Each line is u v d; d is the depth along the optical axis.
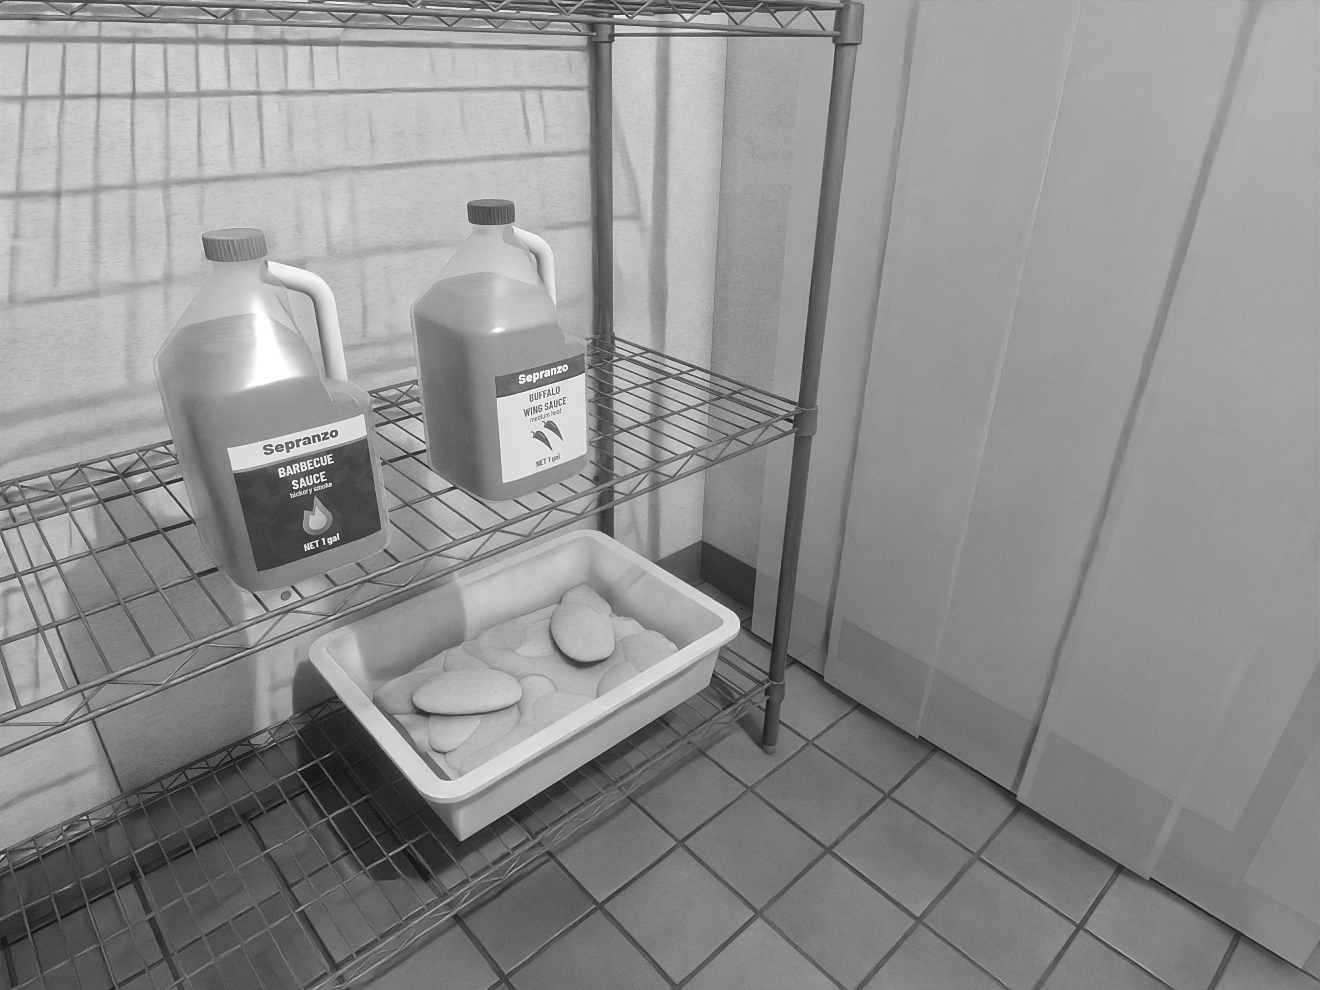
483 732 1.153
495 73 1.139
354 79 1.018
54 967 0.905
